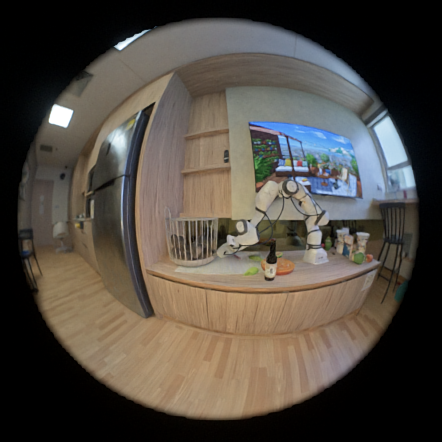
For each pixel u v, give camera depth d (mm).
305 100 708
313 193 783
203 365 322
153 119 612
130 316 611
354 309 292
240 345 483
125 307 696
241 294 514
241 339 538
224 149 1063
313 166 762
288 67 378
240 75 700
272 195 667
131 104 710
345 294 347
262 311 489
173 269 689
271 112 860
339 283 371
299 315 434
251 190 977
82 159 1474
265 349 411
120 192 570
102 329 322
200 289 566
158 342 448
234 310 527
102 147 685
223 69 618
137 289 631
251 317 505
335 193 717
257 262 785
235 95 931
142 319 629
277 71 505
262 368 262
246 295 508
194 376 229
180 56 373
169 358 335
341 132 633
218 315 551
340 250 663
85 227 1009
